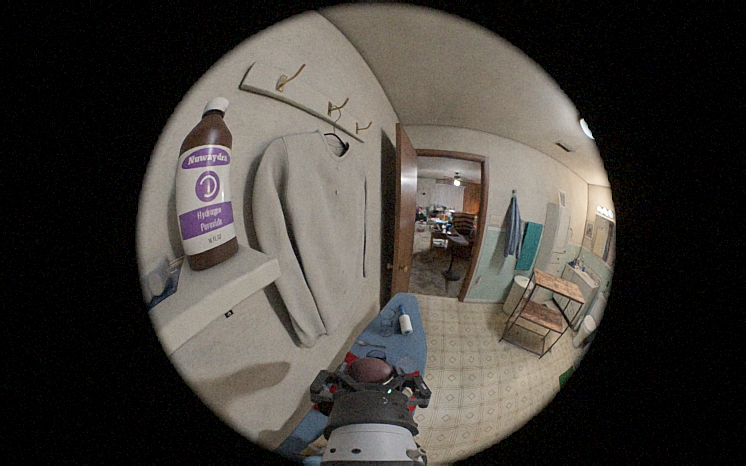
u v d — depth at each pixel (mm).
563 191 683
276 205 213
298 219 269
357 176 504
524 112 398
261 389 145
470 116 895
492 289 1640
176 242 63
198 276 54
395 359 492
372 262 947
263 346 213
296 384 276
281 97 166
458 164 3161
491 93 430
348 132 462
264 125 176
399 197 902
